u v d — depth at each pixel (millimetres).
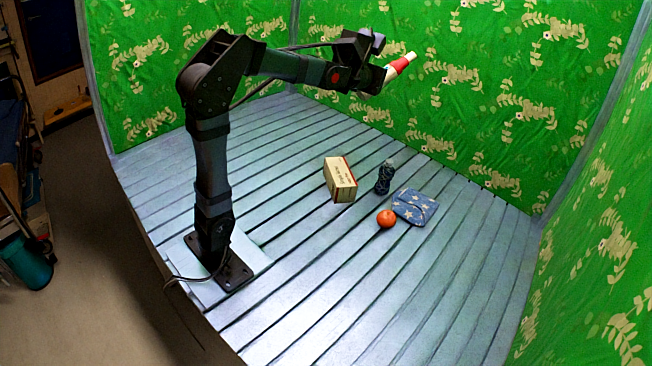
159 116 948
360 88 694
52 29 1823
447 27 789
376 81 669
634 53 398
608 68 485
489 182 920
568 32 531
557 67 602
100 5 565
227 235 543
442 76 883
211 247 525
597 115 563
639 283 194
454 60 828
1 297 920
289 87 1366
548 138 709
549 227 733
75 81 2347
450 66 847
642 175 279
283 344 486
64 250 1324
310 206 786
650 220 221
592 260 352
